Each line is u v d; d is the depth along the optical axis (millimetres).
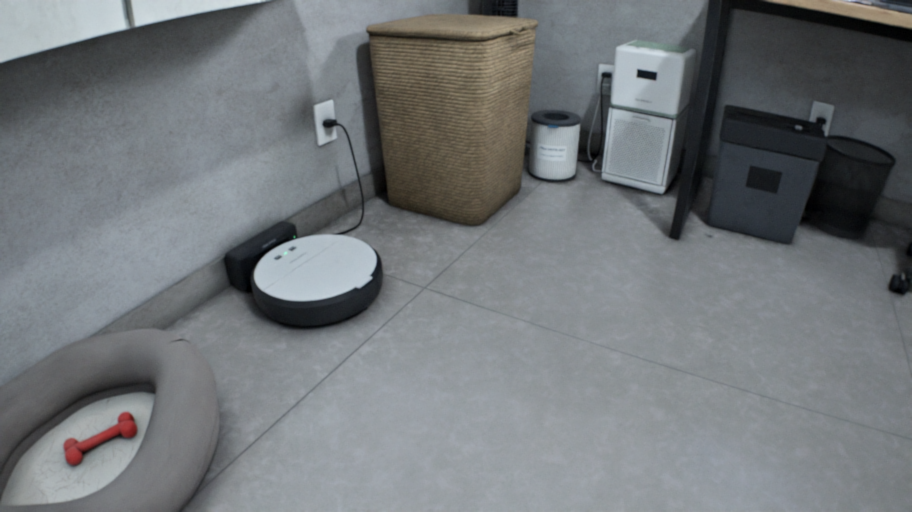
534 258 1461
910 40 1327
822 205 1713
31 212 845
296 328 1200
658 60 1610
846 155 1426
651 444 898
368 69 1630
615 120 1787
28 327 881
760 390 995
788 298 1271
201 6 741
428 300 1295
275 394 1016
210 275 1281
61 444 803
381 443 916
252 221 1380
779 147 1387
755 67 1708
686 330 1175
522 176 1971
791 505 755
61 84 834
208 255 1275
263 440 913
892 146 1551
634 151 1798
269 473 850
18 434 754
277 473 851
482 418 967
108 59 906
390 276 1389
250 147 1307
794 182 1413
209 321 1218
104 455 793
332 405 994
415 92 1481
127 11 670
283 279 1226
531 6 2036
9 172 787
